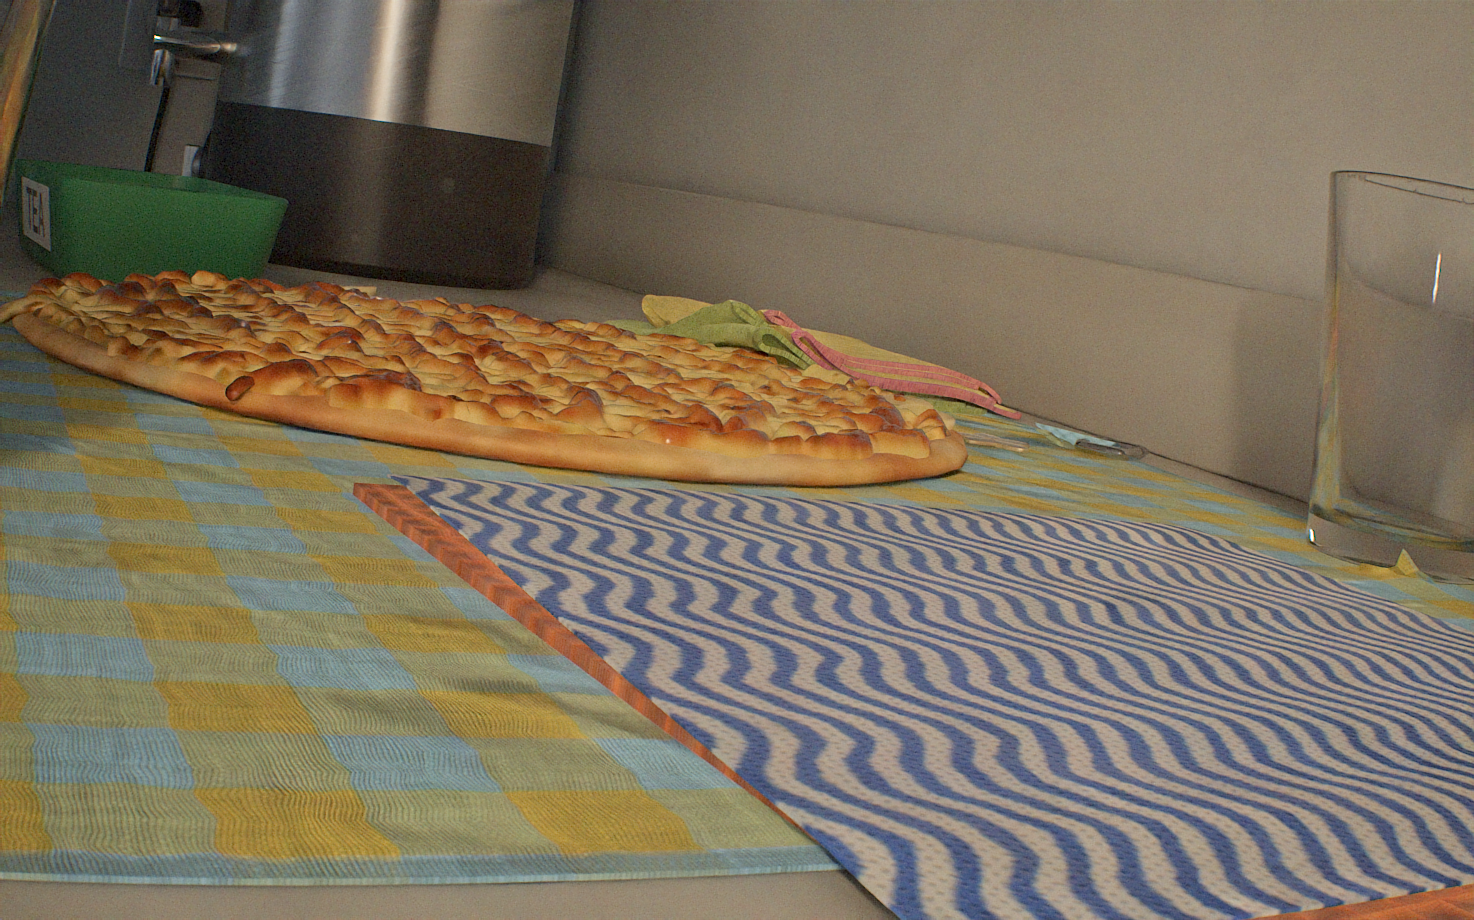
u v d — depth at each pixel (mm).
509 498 385
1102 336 772
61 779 188
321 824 191
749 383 612
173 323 515
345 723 227
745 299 1098
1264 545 517
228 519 334
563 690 260
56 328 497
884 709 264
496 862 190
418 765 217
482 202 1042
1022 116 870
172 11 1024
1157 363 736
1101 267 776
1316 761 267
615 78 1379
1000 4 894
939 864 202
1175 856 216
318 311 635
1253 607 393
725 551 364
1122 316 760
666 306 821
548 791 215
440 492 379
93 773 192
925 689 279
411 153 1007
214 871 173
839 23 1051
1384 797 251
